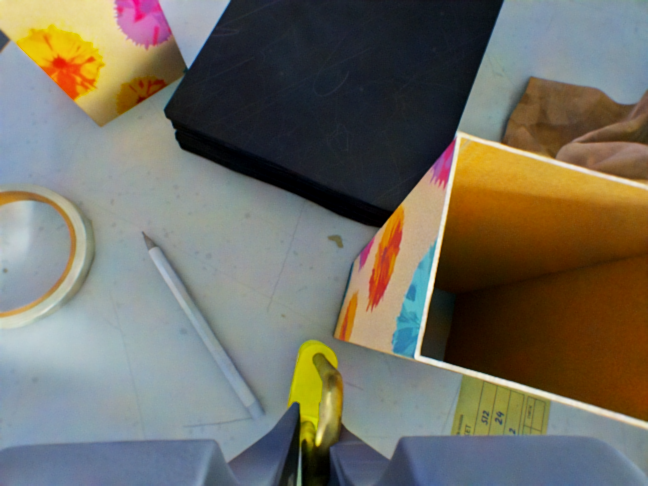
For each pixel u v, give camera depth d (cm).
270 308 22.4
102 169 23.7
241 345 21.8
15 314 20.3
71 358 20.9
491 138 26.4
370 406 21.5
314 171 20.7
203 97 21.2
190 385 21.0
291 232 23.6
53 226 22.6
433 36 23.5
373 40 23.1
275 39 22.5
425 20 23.8
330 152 21.0
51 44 18.4
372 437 21.1
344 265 23.4
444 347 22.6
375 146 21.3
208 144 22.6
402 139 21.6
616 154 19.4
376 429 21.2
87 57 20.1
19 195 21.9
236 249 23.1
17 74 24.7
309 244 23.5
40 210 22.7
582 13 29.7
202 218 23.4
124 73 22.4
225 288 22.5
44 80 24.8
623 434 22.2
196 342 21.6
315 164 20.8
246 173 23.7
